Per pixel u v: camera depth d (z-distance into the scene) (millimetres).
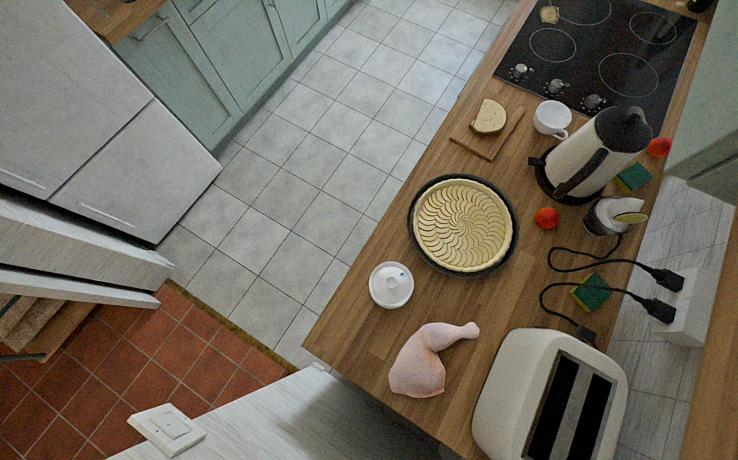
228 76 1639
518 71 964
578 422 550
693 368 505
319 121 2037
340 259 1719
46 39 937
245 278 1686
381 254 797
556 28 1057
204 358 1550
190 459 459
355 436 947
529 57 1014
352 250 1736
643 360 605
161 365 1541
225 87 1656
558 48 1026
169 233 1778
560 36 1044
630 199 693
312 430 805
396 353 716
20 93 946
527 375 538
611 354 694
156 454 431
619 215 710
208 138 1724
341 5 2174
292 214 1813
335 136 1996
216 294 1658
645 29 1053
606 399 517
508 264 786
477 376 699
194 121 1592
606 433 499
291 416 808
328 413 995
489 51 1032
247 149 1967
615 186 858
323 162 1931
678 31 1049
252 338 1578
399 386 673
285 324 1603
